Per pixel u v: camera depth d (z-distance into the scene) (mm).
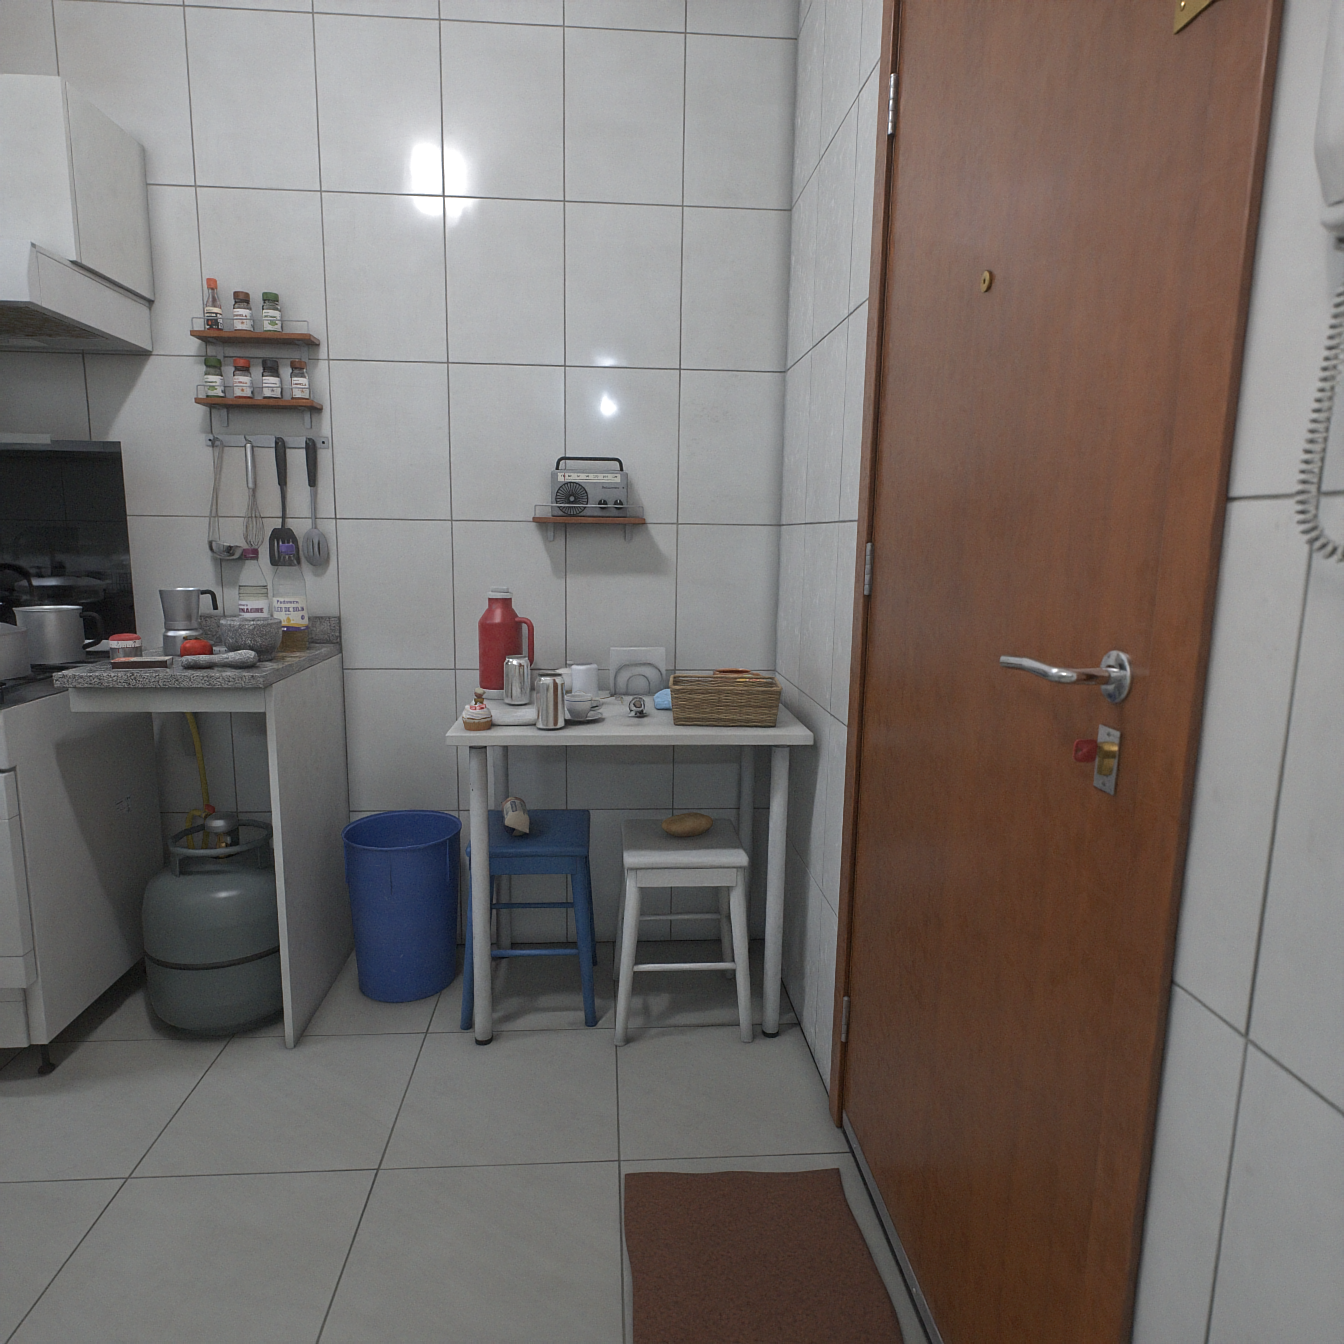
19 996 1808
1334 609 576
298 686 2012
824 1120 1770
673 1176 1598
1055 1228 928
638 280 2248
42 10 2061
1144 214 781
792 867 2204
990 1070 1084
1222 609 680
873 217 1521
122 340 2072
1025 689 997
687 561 2372
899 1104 1413
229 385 2156
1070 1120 899
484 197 2193
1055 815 930
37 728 1804
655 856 1983
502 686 2236
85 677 1777
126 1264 1399
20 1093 1819
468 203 2191
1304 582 601
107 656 2183
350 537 2302
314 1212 1512
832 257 1839
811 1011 2002
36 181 1822
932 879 1275
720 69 2181
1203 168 685
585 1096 1835
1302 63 604
